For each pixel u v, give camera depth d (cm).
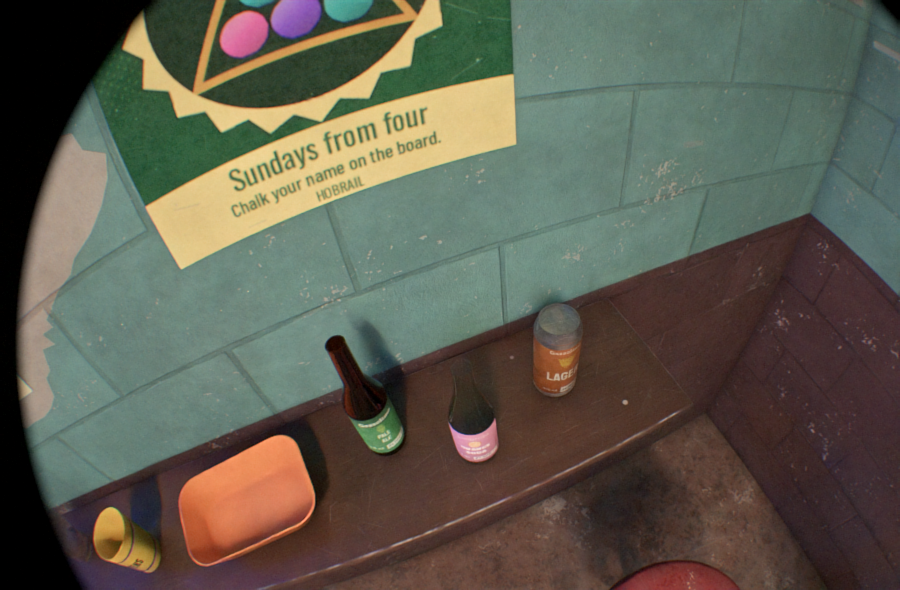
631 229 70.4
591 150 55.0
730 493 155.1
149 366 44.3
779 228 94.6
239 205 38.2
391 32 33.1
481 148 47.7
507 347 74.3
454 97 41.5
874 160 71.0
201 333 46.2
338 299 54.1
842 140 77.2
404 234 52.0
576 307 79.3
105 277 33.2
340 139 39.2
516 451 62.5
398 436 60.3
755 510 149.4
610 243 70.7
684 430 174.3
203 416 55.3
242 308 47.3
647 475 162.8
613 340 74.7
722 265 93.6
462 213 53.8
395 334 63.6
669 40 45.5
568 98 47.5
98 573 43.0
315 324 55.1
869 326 89.7
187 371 48.5
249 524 53.7
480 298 66.5
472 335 71.8
